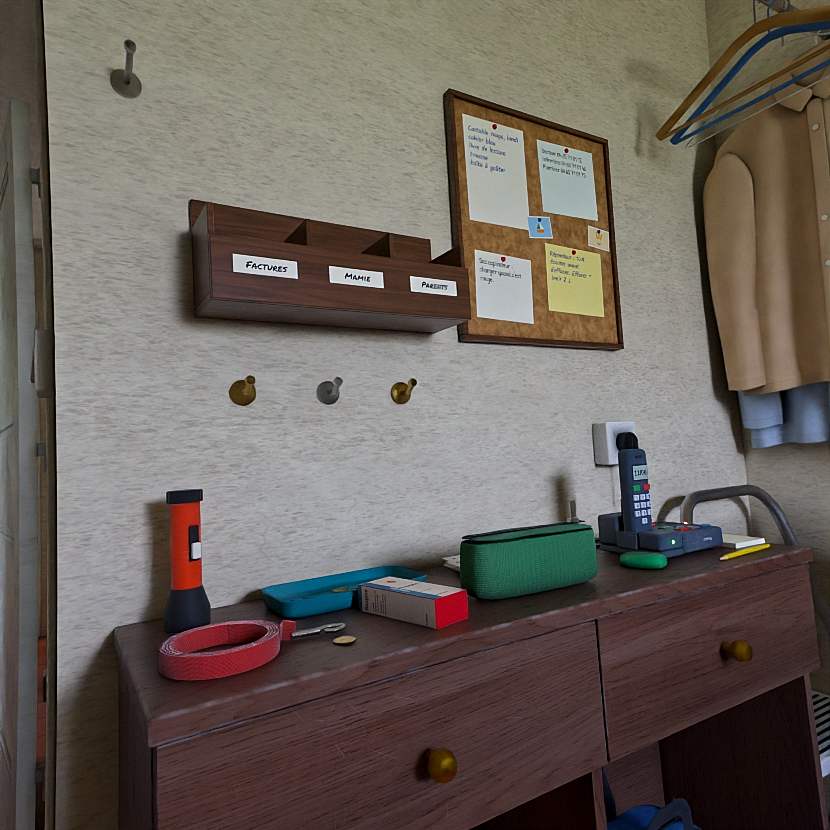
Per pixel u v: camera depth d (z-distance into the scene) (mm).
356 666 530
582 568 764
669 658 755
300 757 503
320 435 868
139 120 780
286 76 894
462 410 1006
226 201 829
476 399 1024
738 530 1384
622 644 714
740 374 1309
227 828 469
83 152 742
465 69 1079
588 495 1143
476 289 1028
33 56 2170
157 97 794
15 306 1585
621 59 1315
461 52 1077
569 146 1184
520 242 1093
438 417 980
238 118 849
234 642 607
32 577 1536
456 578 849
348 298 790
